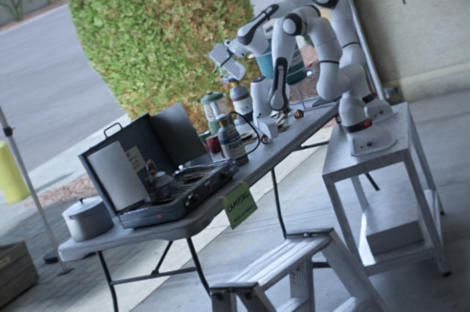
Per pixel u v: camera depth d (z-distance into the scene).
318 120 5.772
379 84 8.796
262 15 5.733
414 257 5.244
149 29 9.919
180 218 4.853
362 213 6.628
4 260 7.549
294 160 8.458
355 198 6.965
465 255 5.420
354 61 5.671
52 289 7.488
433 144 7.492
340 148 5.551
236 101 6.363
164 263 7.121
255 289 3.599
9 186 10.841
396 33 8.828
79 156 4.945
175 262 7.055
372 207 5.766
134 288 6.846
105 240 4.987
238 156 5.384
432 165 7.041
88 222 5.085
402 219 5.416
